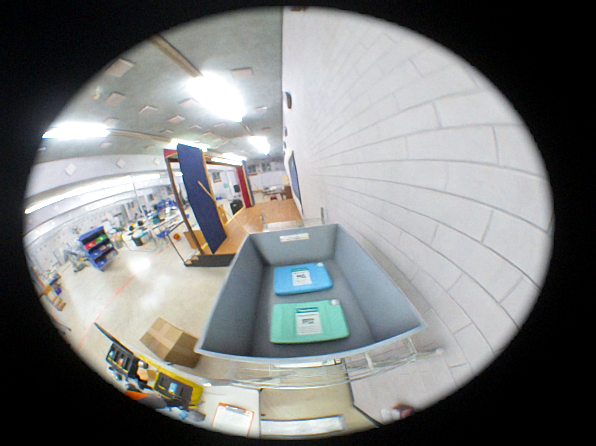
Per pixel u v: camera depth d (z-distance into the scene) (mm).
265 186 11947
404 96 133
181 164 1864
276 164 13555
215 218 2992
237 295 325
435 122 115
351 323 292
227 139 4815
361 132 377
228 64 708
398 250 345
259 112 2735
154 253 3596
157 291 1916
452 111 64
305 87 657
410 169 244
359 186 530
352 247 428
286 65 767
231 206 6669
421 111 126
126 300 1430
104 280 1811
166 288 2044
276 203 6520
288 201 6627
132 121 1107
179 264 2941
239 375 631
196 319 1428
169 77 537
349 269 445
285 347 244
